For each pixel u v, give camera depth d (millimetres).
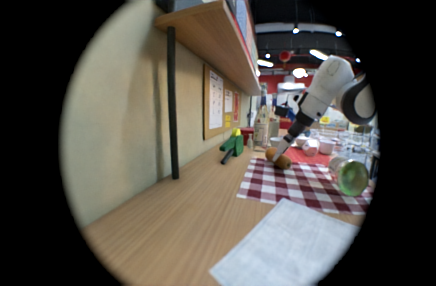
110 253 179
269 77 6729
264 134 714
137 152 342
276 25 2596
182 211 291
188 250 203
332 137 5727
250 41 1704
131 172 328
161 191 362
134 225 243
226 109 995
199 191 367
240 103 1455
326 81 370
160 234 229
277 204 314
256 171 496
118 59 267
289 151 762
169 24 334
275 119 791
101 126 252
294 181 424
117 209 280
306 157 660
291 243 212
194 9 295
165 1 332
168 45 353
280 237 225
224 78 900
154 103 382
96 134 243
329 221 251
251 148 814
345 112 325
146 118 360
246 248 207
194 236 230
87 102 221
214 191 369
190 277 164
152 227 243
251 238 226
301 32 2974
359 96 283
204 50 509
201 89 639
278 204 314
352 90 297
